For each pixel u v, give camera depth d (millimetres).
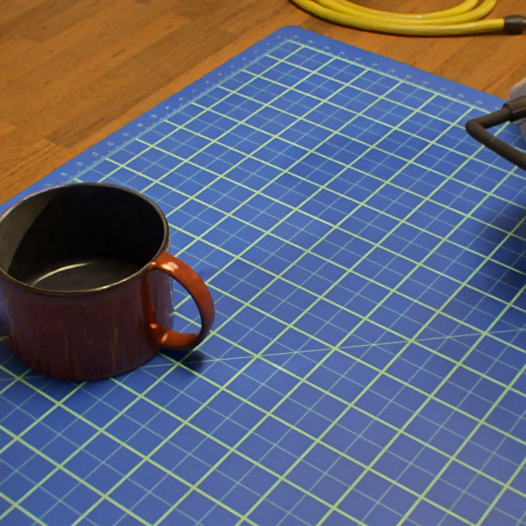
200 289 469
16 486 437
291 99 670
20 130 647
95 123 653
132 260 534
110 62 711
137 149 627
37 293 452
